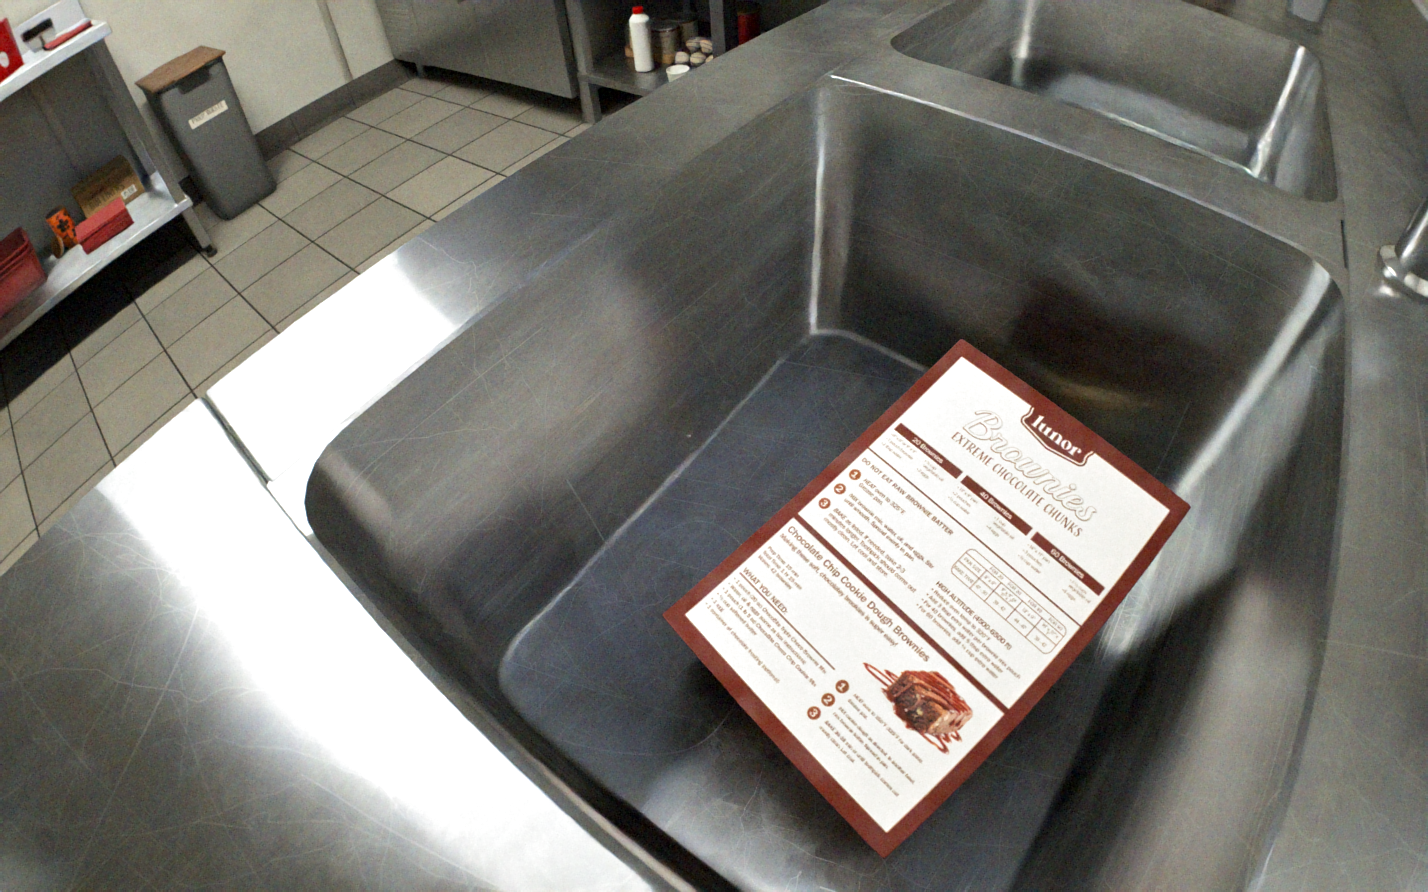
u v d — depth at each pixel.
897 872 0.386
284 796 0.202
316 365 0.348
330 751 0.214
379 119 2.684
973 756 0.336
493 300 0.371
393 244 2.014
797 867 0.395
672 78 2.019
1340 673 0.196
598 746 0.459
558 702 0.482
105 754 0.207
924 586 0.394
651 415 0.543
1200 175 0.422
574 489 0.501
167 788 0.200
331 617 0.250
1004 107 0.489
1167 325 0.470
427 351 0.348
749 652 0.398
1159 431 0.529
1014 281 0.544
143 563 0.269
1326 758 0.177
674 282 0.492
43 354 1.871
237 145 2.149
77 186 1.892
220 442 0.316
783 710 0.375
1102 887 0.257
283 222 2.200
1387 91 0.562
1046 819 0.394
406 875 0.186
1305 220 0.385
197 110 1.960
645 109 0.511
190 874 0.180
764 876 0.393
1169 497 0.381
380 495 0.353
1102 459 0.406
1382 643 0.199
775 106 0.502
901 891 0.378
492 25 2.267
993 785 0.417
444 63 2.615
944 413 0.451
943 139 0.506
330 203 2.240
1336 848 0.156
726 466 0.614
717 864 0.400
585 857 0.191
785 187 0.558
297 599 0.256
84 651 0.237
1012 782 0.416
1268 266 0.388
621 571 0.552
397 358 0.346
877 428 0.457
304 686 0.231
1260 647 0.254
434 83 2.882
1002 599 0.378
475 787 0.207
